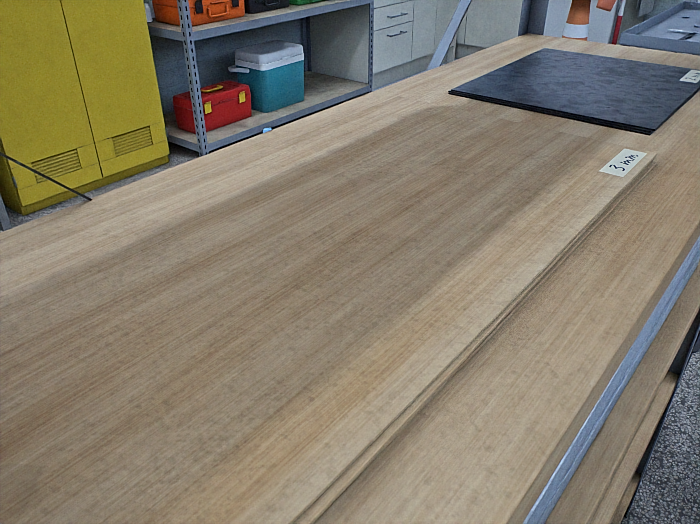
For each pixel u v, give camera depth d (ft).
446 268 1.306
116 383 1.005
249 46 11.913
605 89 2.529
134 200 1.687
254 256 1.352
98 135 9.317
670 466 4.988
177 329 1.128
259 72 11.471
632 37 6.265
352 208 1.553
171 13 9.866
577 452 2.010
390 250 1.372
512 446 0.938
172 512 0.797
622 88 2.541
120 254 1.361
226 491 0.824
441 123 2.112
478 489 0.871
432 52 15.409
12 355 1.067
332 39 13.948
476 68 2.910
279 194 1.626
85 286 1.252
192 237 1.427
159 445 0.893
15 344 1.093
